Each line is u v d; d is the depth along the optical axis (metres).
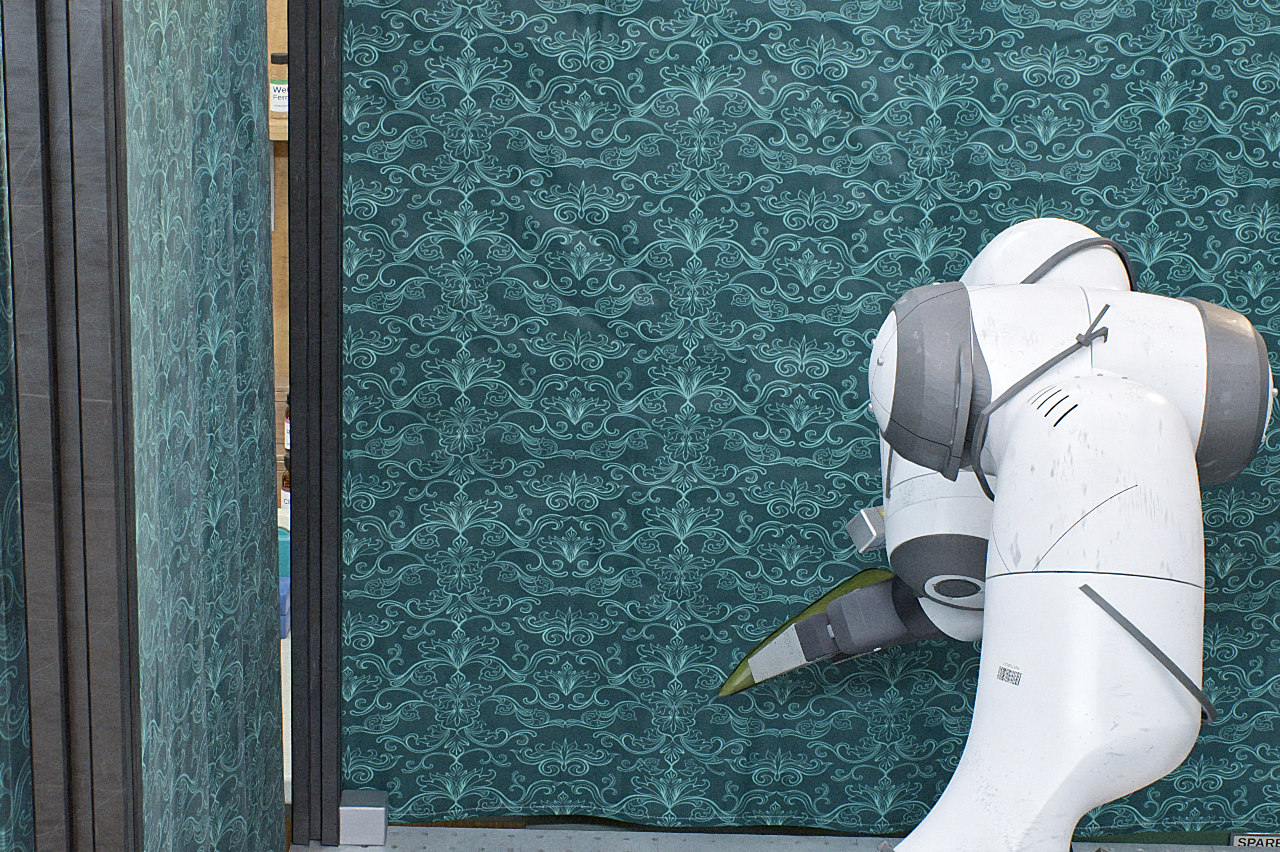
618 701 2.187
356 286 2.055
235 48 1.808
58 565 1.026
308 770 2.134
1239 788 2.238
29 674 1.039
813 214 2.057
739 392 2.103
